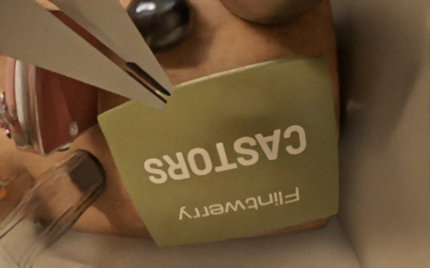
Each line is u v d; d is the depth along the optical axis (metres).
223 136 0.162
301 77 0.143
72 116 0.209
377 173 0.200
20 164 0.321
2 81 0.263
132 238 0.345
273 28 0.221
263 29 0.222
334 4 0.230
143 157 0.174
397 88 0.148
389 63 0.152
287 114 0.153
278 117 0.154
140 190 0.185
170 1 0.183
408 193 0.138
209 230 0.194
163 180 0.179
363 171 0.234
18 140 0.149
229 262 0.281
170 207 0.188
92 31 0.068
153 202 0.188
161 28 0.191
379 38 0.157
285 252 0.281
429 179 0.108
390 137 0.171
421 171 0.120
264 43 0.228
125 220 0.330
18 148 0.167
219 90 0.151
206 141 0.165
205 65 0.242
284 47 0.227
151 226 0.199
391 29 0.132
